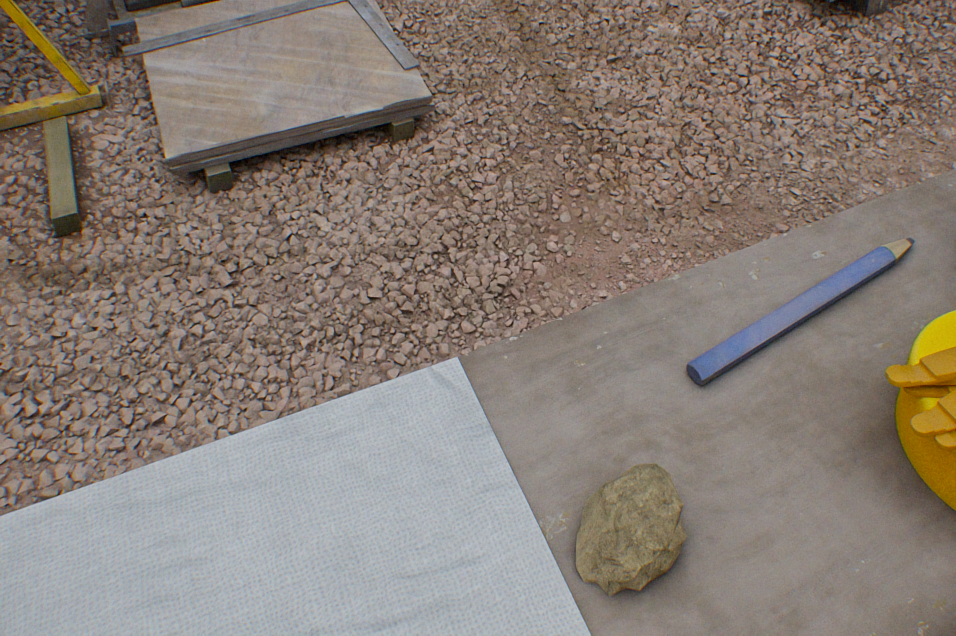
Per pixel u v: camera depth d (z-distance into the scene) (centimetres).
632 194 201.9
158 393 159.5
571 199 201.0
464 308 175.4
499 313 175.6
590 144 215.7
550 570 38.6
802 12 264.1
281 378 161.8
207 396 158.8
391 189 201.6
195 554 38.7
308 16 235.2
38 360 163.1
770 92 232.5
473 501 40.9
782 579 38.8
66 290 176.5
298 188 200.8
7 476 146.5
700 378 45.9
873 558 39.6
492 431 43.7
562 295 178.9
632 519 37.9
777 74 239.4
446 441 43.2
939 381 41.4
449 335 171.1
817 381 46.7
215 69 216.3
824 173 209.4
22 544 38.7
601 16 259.9
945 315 45.7
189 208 194.8
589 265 185.6
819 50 250.2
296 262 183.8
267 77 214.1
